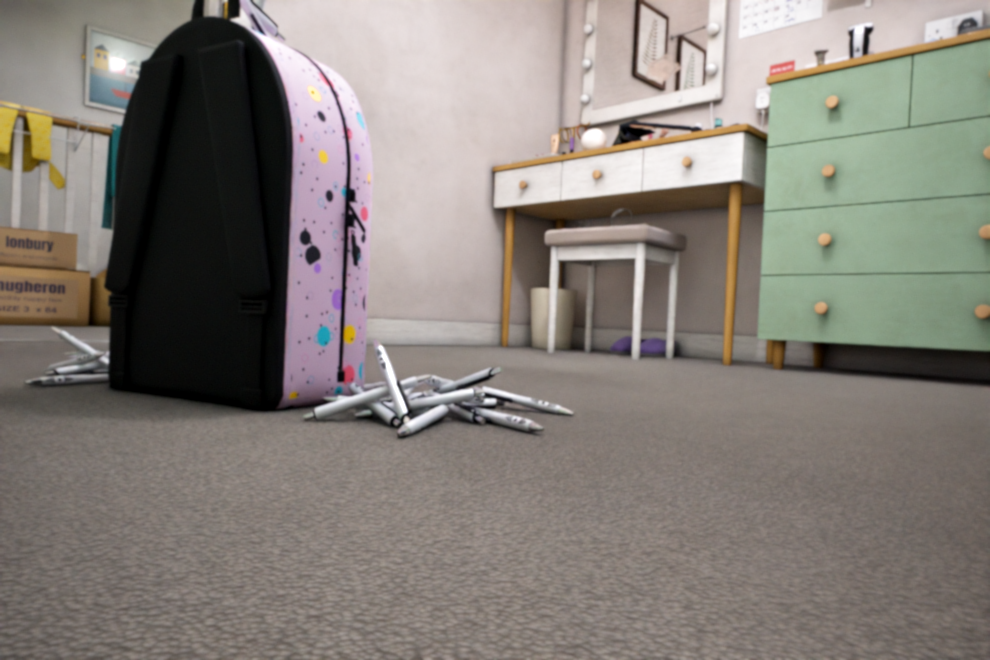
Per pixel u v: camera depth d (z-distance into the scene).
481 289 2.905
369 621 0.252
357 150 0.849
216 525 0.355
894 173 1.850
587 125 3.041
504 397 0.871
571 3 3.191
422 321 2.668
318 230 0.789
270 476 0.465
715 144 2.210
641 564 0.326
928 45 1.795
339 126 0.826
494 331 2.951
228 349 0.784
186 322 0.818
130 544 0.322
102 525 0.347
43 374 1.032
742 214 2.599
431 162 2.682
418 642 0.238
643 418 0.845
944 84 1.774
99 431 0.598
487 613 0.264
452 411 0.778
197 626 0.242
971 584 0.319
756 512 0.429
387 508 0.401
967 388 1.652
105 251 4.153
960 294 1.741
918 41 2.203
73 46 3.987
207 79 0.784
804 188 2.014
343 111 0.844
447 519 0.385
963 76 1.746
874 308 1.878
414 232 2.639
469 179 2.828
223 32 0.793
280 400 0.759
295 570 0.299
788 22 2.491
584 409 0.908
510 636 0.246
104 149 4.125
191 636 0.235
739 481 0.516
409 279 2.632
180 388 0.825
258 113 0.764
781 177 2.061
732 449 0.653
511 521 0.386
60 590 0.267
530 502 0.429
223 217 0.771
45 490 0.406
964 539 0.392
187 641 0.231
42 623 0.239
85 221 4.070
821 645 0.250
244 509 0.386
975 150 1.725
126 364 0.874
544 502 0.430
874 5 2.295
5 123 3.000
